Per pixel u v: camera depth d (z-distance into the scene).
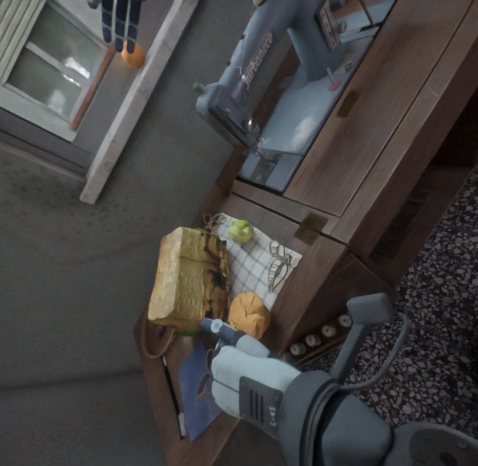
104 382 0.761
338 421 0.124
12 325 0.549
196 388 0.442
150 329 0.628
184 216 0.710
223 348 0.205
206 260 0.435
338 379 0.154
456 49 0.328
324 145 0.431
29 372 0.619
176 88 0.553
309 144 0.454
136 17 0.321
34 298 0.554
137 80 0.518
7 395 0.592
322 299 0.443
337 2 0.387
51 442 0.554
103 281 0.639
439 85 0.327
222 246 0.474
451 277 0.789
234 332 0.218
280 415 0.149
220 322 0.231
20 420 0.560
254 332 0.336
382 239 0.848
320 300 0.443
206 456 0.379
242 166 0.582
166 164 0.611
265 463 0.799
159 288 0.388
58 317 0.606
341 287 0.427
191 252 0.413
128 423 0.686
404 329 0.136
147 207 0.627
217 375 0.194
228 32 0.573
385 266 0.866
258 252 0.452
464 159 0.777
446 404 0.699
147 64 0.494
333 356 0.949
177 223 0.705
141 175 0.584
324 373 0.160
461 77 0.394
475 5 0.329
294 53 0.606
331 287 0.405
